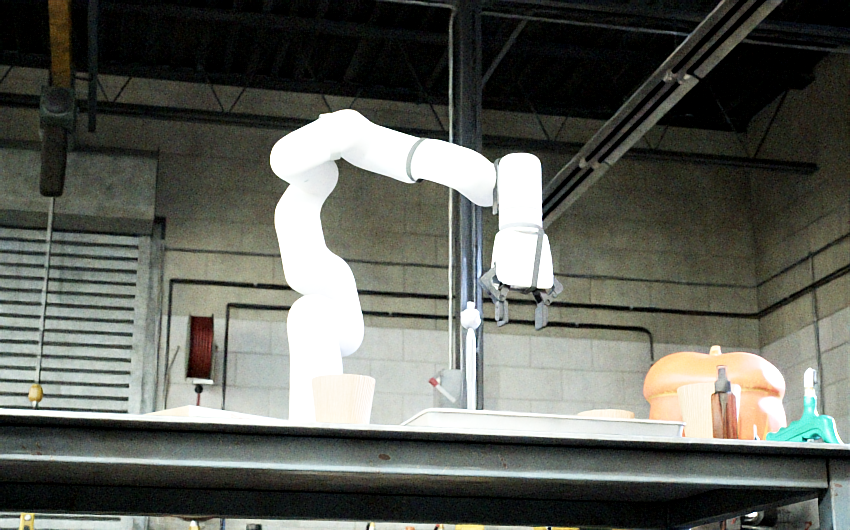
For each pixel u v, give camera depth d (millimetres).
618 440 2147
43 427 2026
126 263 8536
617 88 8639
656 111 7138
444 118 9324
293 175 2657
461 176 2522
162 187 8770
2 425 2014
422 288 8970
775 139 9370
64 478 2594
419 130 8257
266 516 2734
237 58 8888
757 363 2474
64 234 8499
